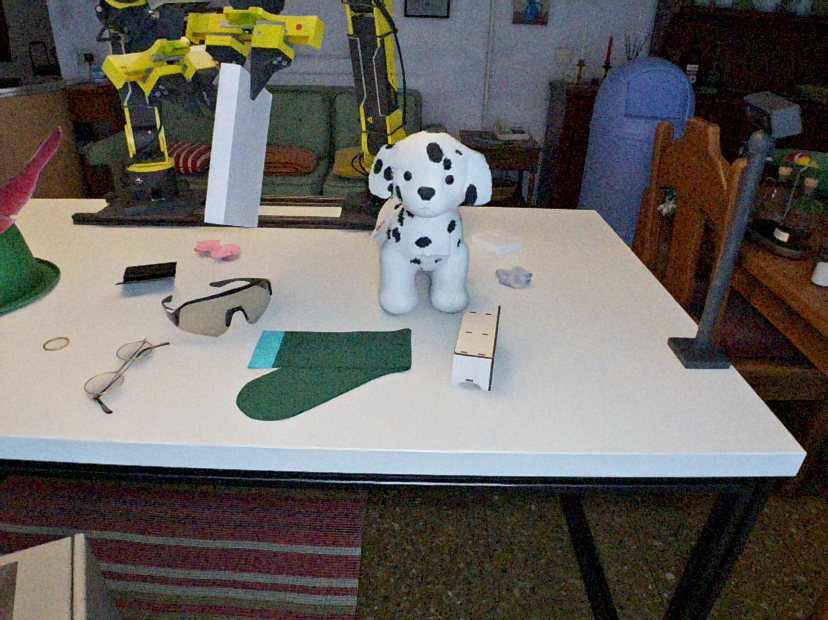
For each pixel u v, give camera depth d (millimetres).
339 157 2825
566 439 570
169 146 2879
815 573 1327
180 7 672
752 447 563
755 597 1272
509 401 624
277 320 771
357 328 758
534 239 1071
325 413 598
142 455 557
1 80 2578
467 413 604
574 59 3249
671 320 800
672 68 2383
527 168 3100
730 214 1163
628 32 3169
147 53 685
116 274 888
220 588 1267
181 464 562
